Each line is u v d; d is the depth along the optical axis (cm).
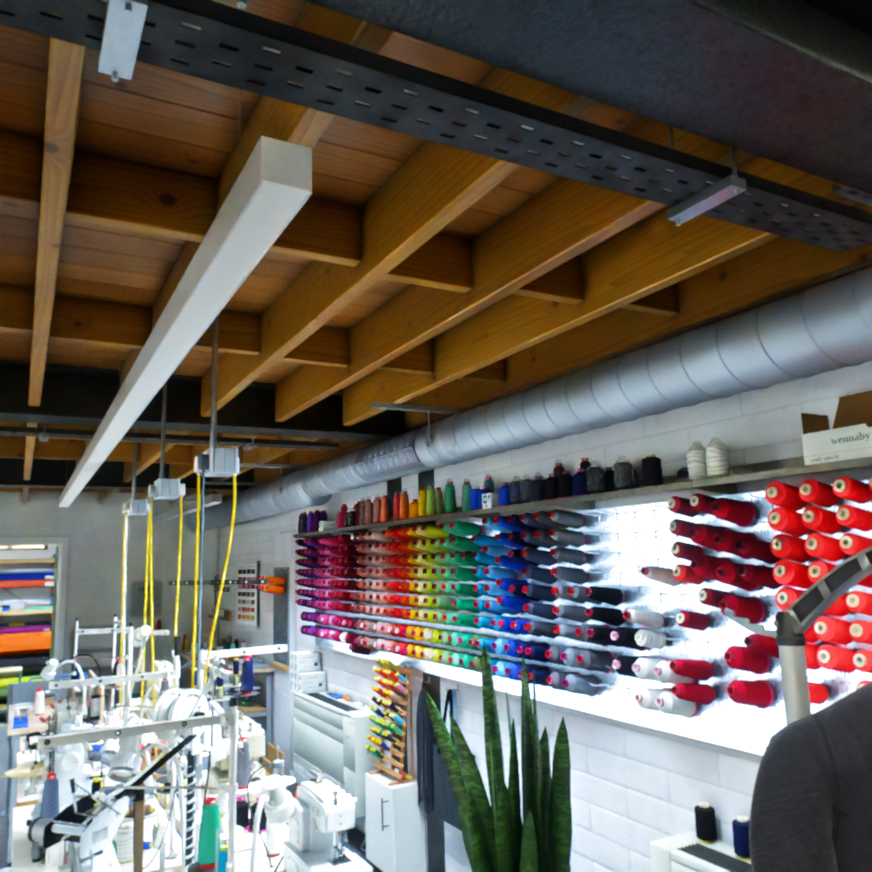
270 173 95.7
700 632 257.7
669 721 267.7
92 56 138.5
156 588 846.8
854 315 179.9
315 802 235.9
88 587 821.3
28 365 340.6
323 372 329.9
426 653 401.3
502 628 334.6
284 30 95.3
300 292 243.0
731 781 246.0
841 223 153.2
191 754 217.9
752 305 228.3
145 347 182.3
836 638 205.5
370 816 438.7
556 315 246.8
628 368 247.0
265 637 710.2
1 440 518.2
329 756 500.6
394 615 430.4
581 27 99.8
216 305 139.4
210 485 690.5
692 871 233.3
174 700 221.1
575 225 180.4
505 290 209.0
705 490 244.5
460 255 220.5
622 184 134.3
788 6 125.6
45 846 182.3
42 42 134.4
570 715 318.4
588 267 233.8
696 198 138.4
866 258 194.6
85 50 107.7
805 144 130.4
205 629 872.8
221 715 172.0
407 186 176.3
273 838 261.3
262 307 276.4
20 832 293.4
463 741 160.6
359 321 295.9
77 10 88.7
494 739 161.9
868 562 124.8
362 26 104.4
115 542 841.2
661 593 274.3
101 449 303.0
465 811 163.0
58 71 111.8
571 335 299.2
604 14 97.6
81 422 357.2
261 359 279.8
